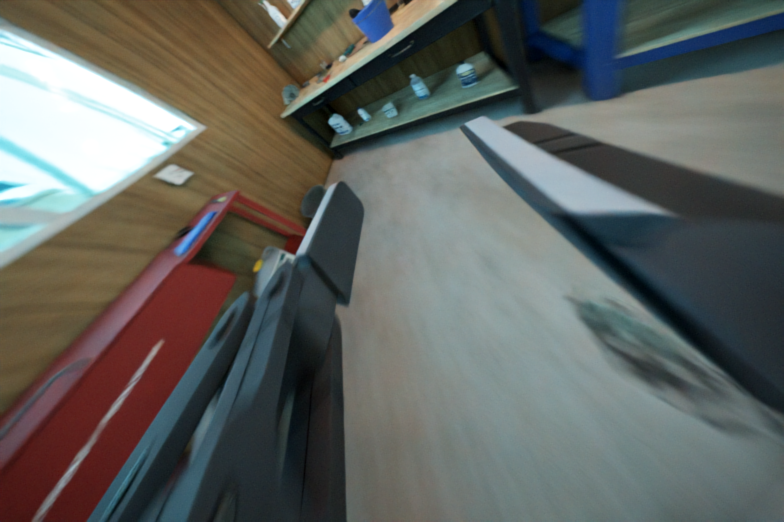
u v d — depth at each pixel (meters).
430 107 1.264
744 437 0.533
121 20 1.180
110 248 0.886
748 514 0.513
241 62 1.646
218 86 1.416
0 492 0.510
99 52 1.067
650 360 0.583
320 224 0.063
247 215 1.192
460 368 0.694
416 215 1.050
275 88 1.838
